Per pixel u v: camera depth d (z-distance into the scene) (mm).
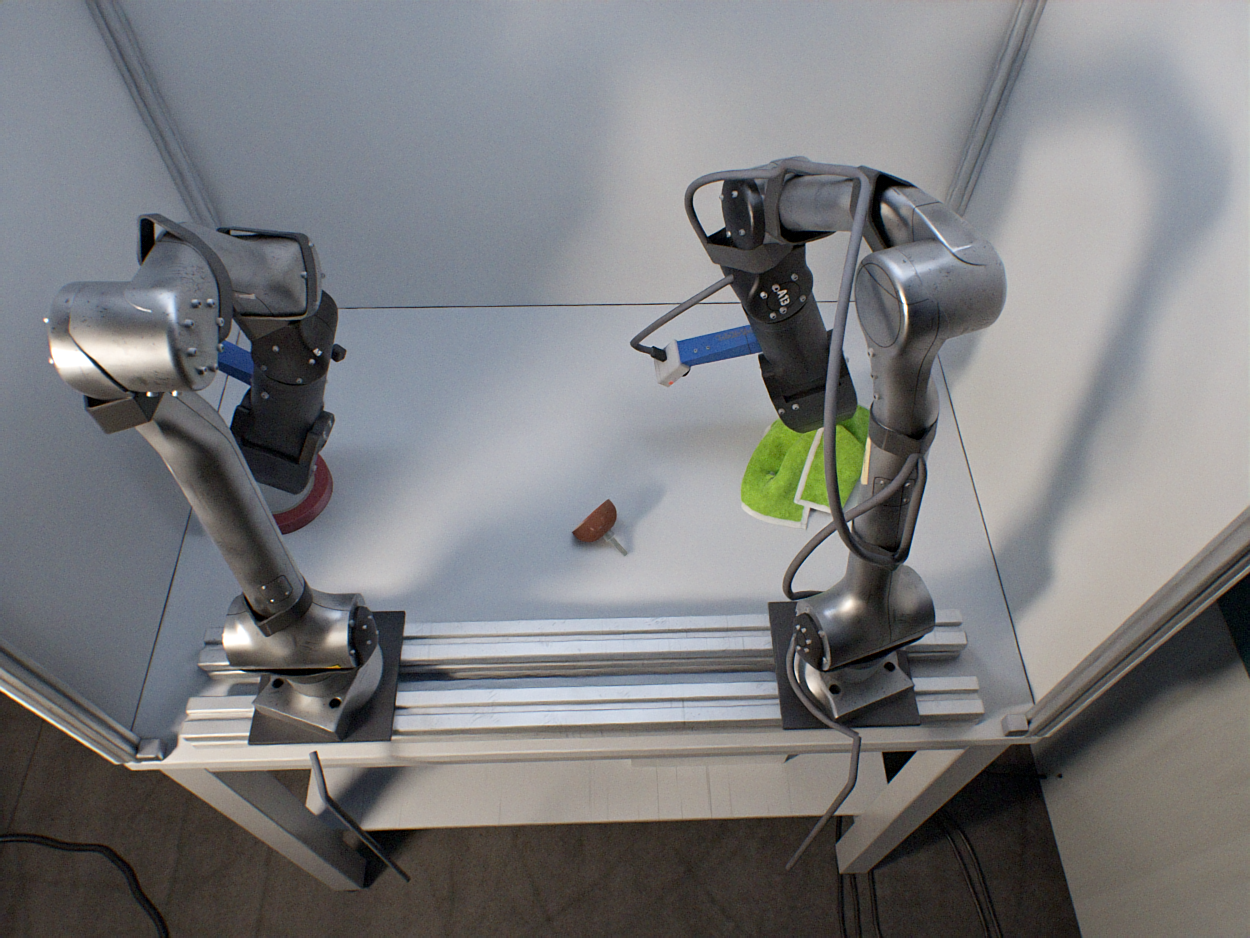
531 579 1022
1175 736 1184
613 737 927
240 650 792
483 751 917
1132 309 762
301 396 856
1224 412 650
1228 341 645
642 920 1541
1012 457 994
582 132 1025
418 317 1233
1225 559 622
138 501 946
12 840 1575
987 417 1058
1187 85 685
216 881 1563
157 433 586
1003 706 951
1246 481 629
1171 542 715
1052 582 909
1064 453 880
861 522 734
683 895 1563
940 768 1069
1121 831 1315
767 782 1437
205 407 614
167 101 976
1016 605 991
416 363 1189
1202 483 676
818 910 1554
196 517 1059
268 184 1069
